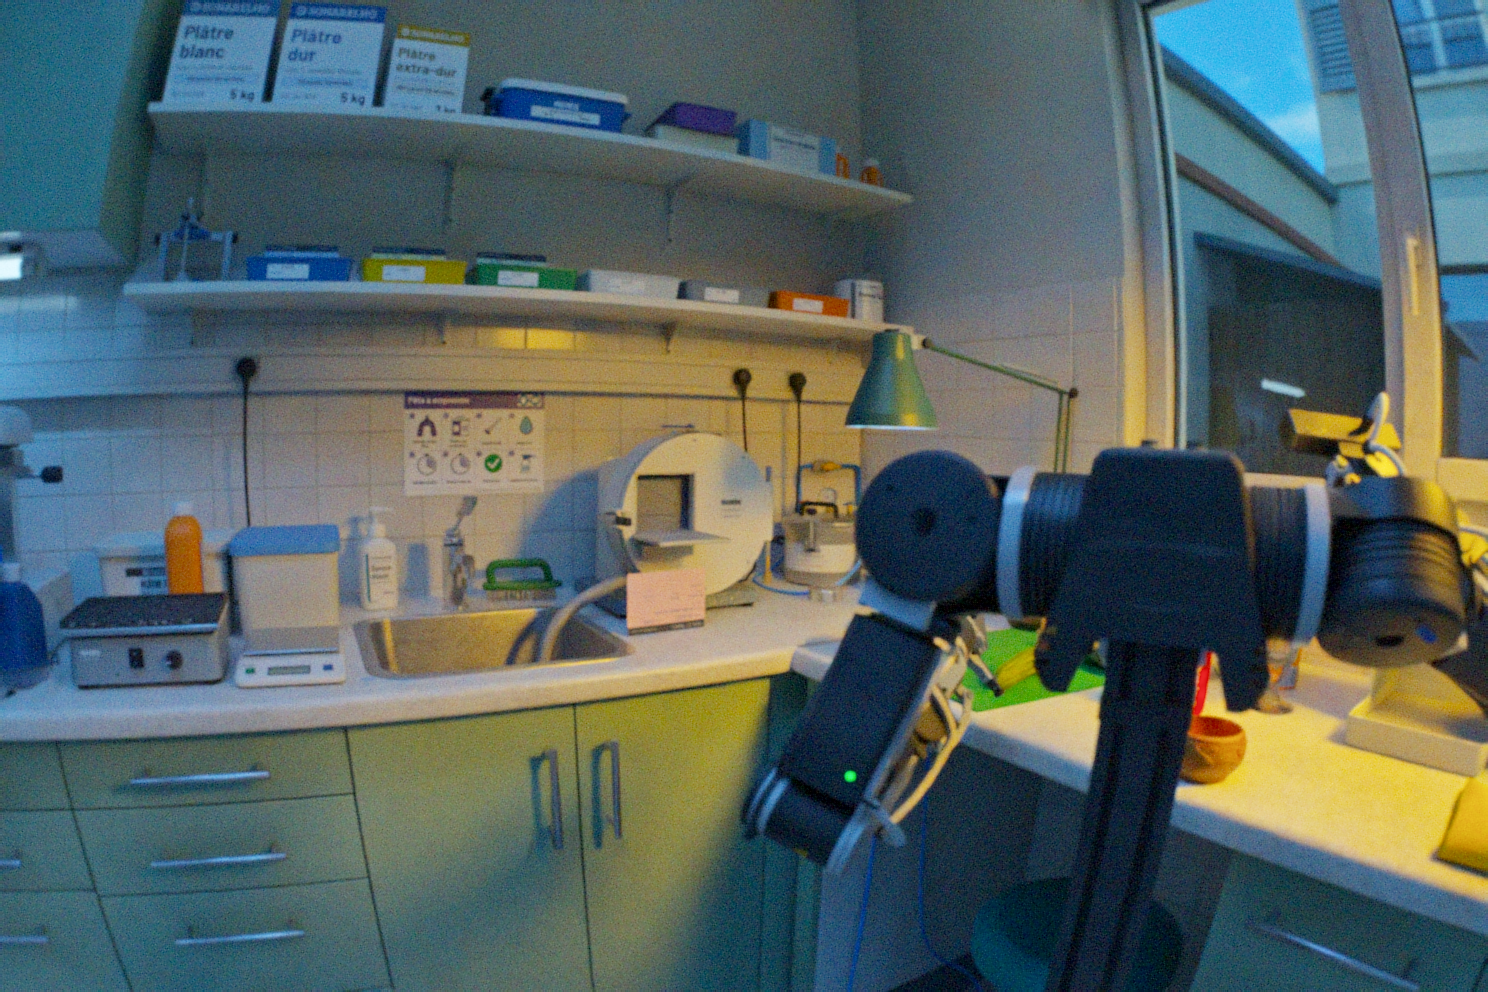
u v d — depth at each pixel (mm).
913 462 522
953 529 497
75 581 1194
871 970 1386
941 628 512
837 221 1998
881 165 1952
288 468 1409
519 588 1559
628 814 1185
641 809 1195
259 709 878
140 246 1207
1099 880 465
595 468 1734
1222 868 1171
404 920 1014
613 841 1176
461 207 1533
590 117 1425
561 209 1641
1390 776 630
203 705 845
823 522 1763
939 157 1769
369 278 1287
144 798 820
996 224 1638
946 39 1696
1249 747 768
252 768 899
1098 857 474
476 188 1543
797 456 1989
